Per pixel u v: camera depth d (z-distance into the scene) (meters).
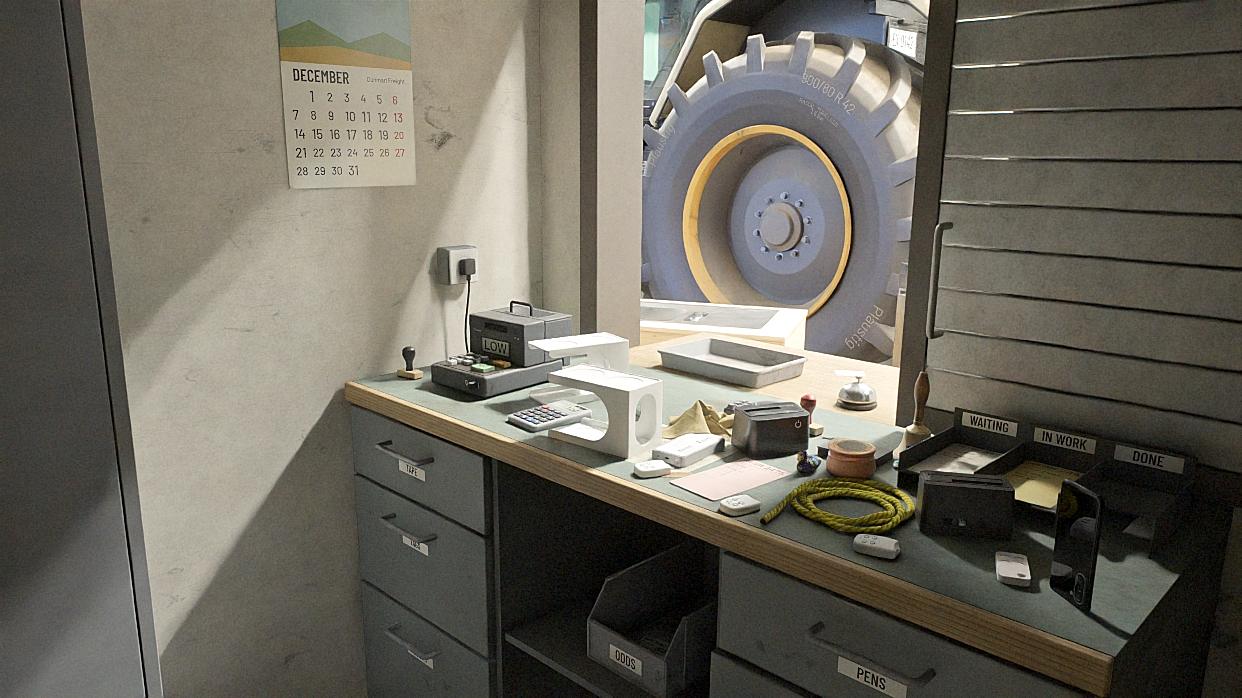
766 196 5.204
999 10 1.513
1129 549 1.258
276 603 2.074
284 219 1.939
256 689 2.073
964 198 1.603
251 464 1.976
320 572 2.143
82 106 1.283
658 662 1.617
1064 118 1.468
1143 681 1.124
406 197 2.146
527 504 1.831
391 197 2.117
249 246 1.894
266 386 1.971
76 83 1.273
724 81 4.967
